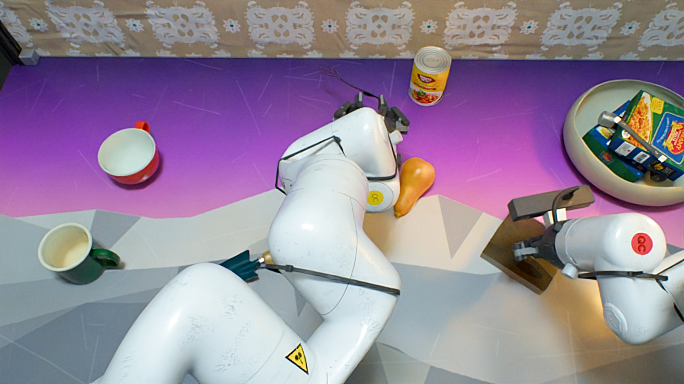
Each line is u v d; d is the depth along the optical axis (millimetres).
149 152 1047
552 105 1116
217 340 390
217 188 1030
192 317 380
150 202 1017
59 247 924
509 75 1159
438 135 1083
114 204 1016
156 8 1077
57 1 1067
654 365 852
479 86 1145
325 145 682
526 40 1129
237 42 1156
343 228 451
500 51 1160
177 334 372
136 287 933
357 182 533
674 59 1168
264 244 969
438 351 869
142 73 1180
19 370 866
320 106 1126
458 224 983
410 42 1143
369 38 1135
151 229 988
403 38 1133
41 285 937
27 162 1068
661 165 929
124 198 1022
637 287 586
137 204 1015
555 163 1045
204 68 1185
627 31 1099
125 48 1181
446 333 884
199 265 412
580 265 675
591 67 1167
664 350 864
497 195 1012
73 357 874
